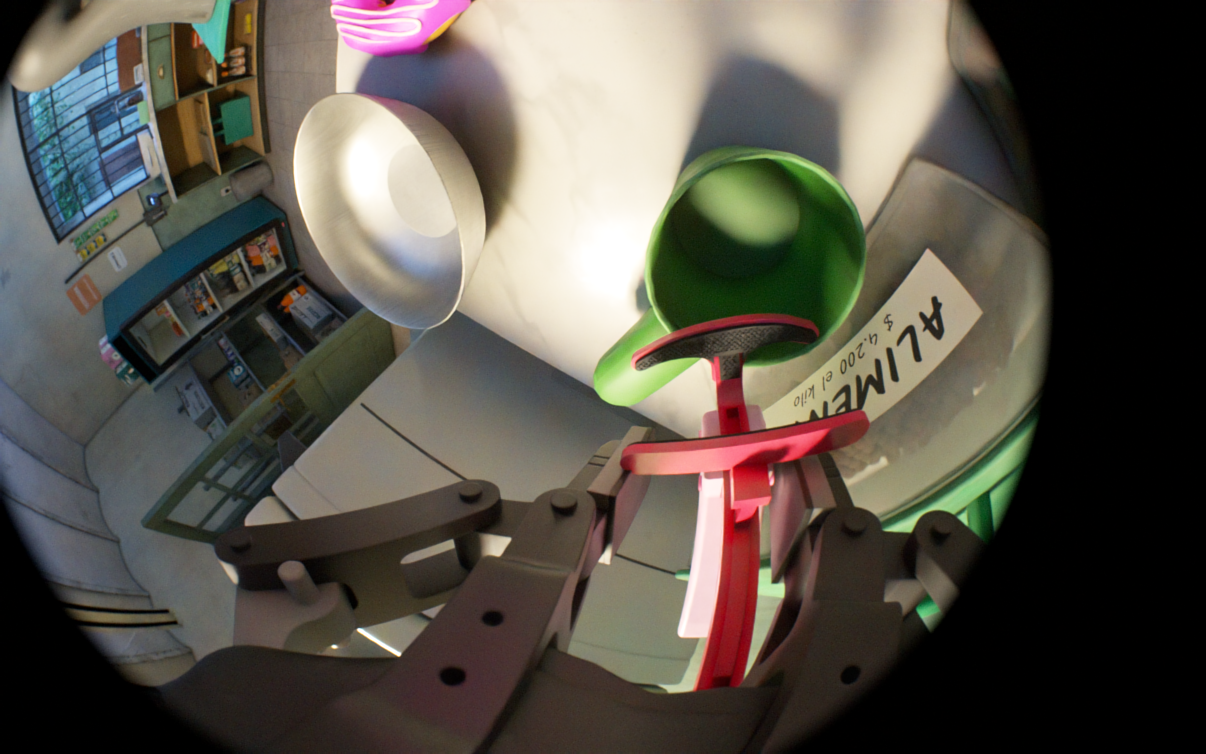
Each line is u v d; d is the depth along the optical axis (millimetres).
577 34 107
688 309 114
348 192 210
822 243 78
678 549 207
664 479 265
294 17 1056
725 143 104
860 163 67
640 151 127
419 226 219
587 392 328
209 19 228
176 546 864
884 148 55
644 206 141
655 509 239
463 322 365
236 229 1971
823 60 56
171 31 597
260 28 1163
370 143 184
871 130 56
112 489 749
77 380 779
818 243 81
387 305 215
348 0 107
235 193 1949
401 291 222
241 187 1835
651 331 115
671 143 117
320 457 218
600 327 197
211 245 1780
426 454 247
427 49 142
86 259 831
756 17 63
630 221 149
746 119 93
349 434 241
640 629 145
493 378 320
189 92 1079
